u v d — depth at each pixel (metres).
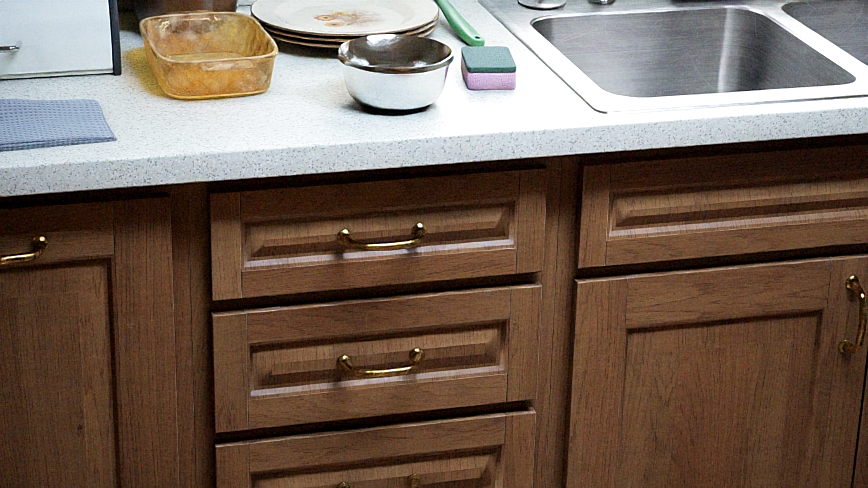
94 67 2.594
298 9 2.833
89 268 2.400
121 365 2.453
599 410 2.665
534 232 2.536
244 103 2.509
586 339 2.617
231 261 2.439
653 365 2.663
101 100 2.508
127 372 2.458
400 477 2.623
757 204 2.610
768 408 2.740
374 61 2.565
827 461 2.800
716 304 2.651
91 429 2.479
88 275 2.402
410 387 2.574
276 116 2.465
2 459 2.459
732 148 2.588
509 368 2.603
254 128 2.422
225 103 2.508
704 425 2.722
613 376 2.651
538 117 2.485
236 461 2.547
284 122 2.445
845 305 2.707
